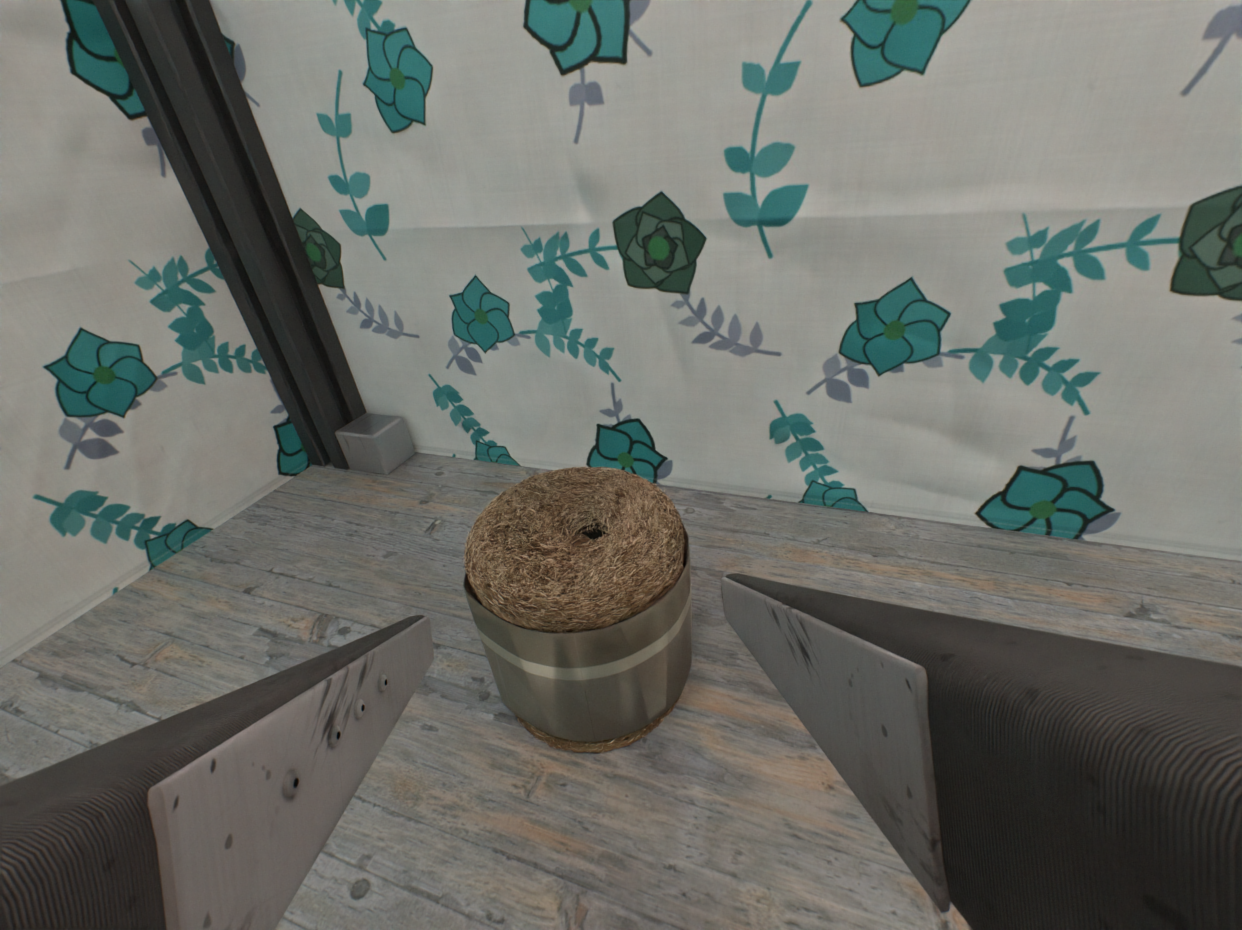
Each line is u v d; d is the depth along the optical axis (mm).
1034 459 294
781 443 339
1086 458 285
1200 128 207
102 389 312
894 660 53
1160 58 201
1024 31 209
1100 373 262
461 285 354
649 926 172
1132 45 202
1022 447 292
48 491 294
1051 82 214
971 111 226
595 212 300
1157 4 195
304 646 282
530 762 221
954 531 323
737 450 352
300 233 374
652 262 304
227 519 388
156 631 299
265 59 315
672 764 216
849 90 236
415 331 387
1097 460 283
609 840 194
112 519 323
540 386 376
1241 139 206
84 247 297
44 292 284
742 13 234
